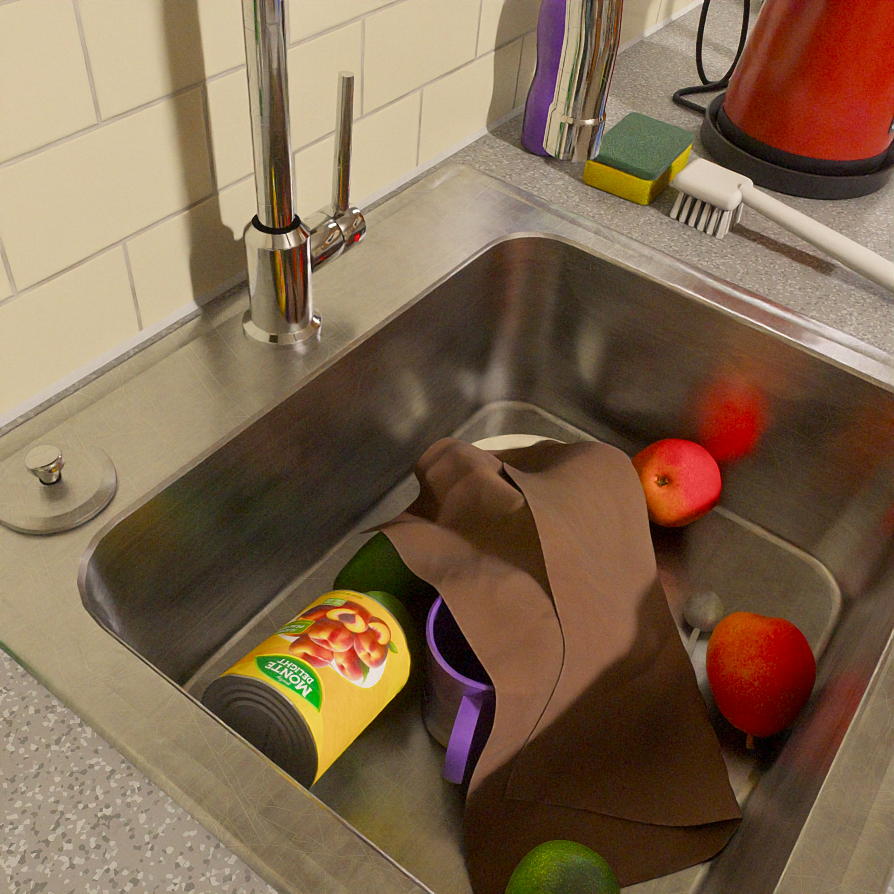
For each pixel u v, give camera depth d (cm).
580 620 58.5
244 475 58.4
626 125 81.7
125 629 54.0
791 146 80.1
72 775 40.7
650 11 102.9
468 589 58.1
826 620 70.9
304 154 66.0
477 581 58.6
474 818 56.2
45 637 45.0
